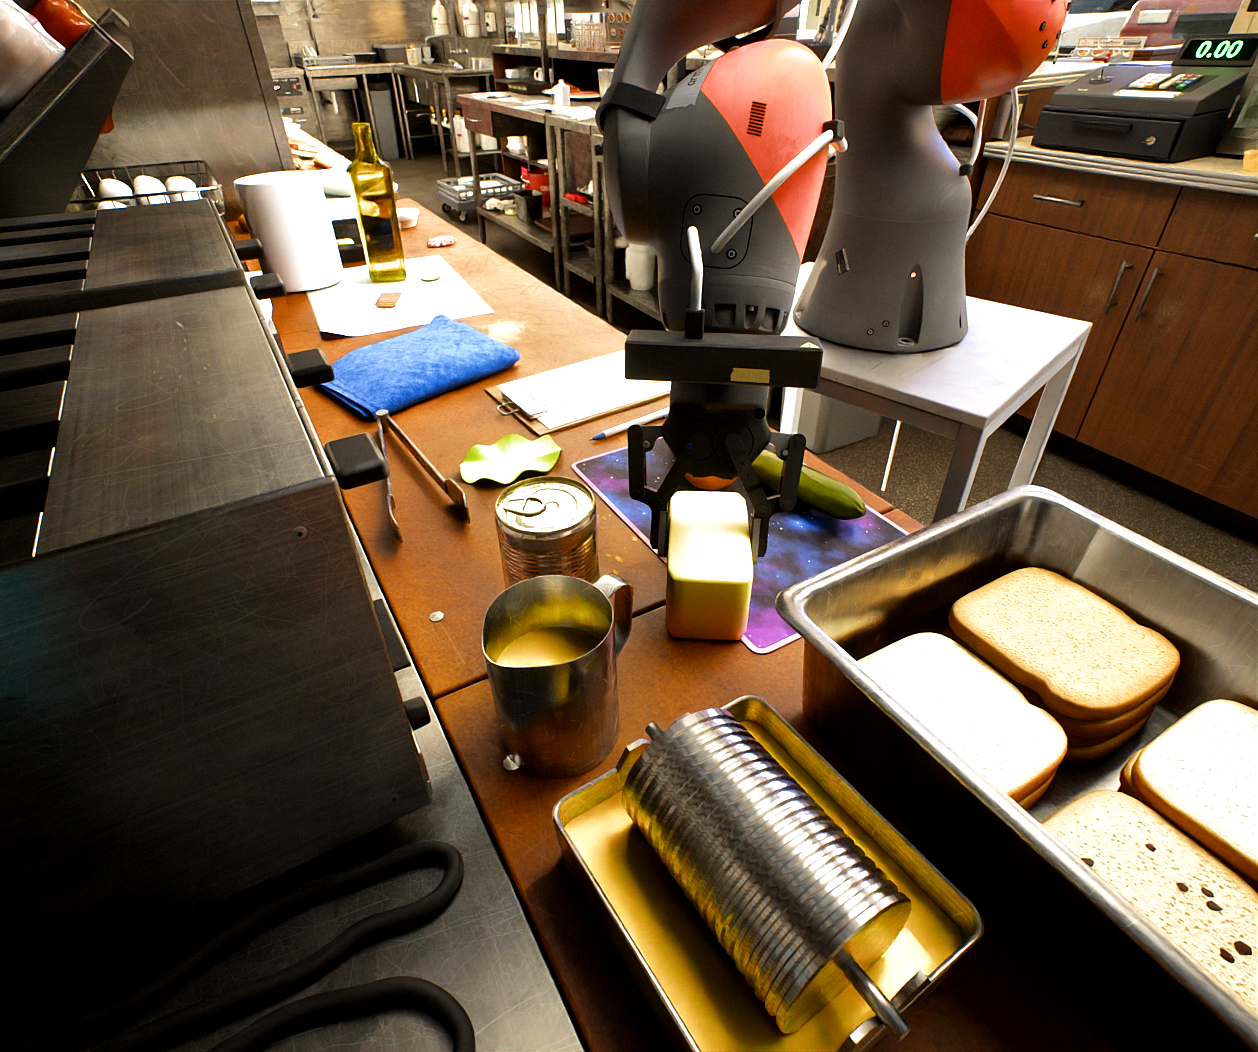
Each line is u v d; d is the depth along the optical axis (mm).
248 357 392
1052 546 532
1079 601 497
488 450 786
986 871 369
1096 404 2223
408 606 590
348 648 333
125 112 1531
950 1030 340
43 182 797
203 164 1640
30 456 306
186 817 336
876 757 422
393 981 351
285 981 354
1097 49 4622
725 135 462
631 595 480
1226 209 1807
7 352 425
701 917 337
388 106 7431
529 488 538
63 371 395
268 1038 343
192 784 328
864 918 290
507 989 357
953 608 498
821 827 327
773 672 525
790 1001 287
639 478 557
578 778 455
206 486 284
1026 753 413
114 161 1562
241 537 280
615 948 364
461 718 496
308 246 1226
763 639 550
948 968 318
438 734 485
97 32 760
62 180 803
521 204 4225
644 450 561
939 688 453
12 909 315
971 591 551
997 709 440
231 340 413
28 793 290
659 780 356
